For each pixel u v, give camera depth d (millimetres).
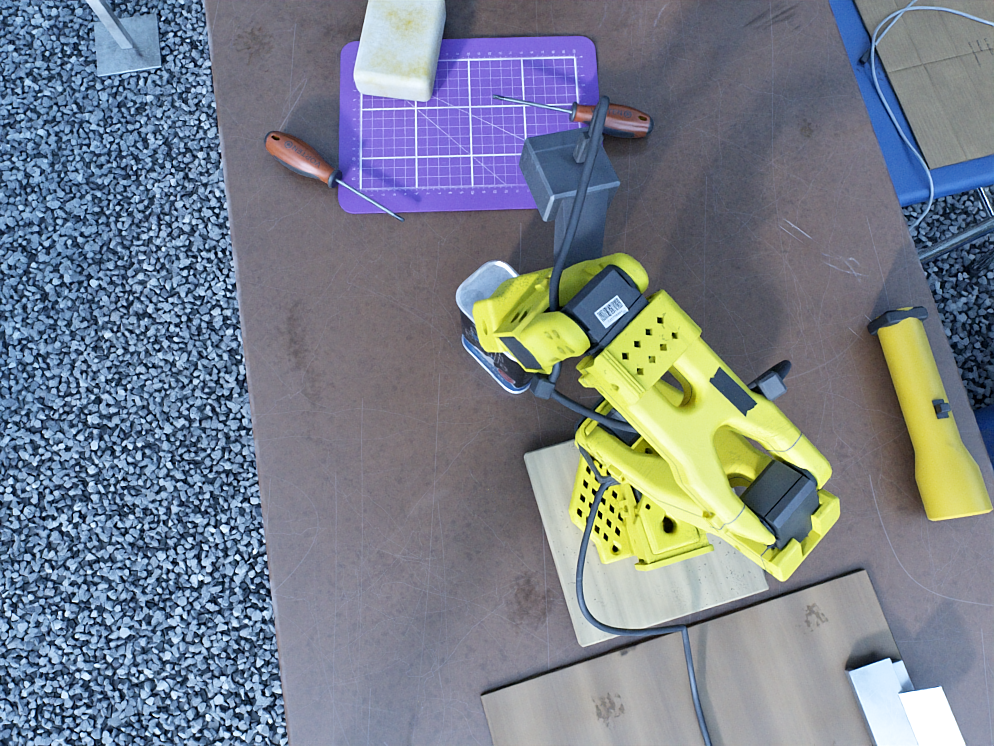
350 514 570
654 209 636
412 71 627
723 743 531
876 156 651
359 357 600
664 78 667
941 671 549
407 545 565
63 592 1226
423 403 592
